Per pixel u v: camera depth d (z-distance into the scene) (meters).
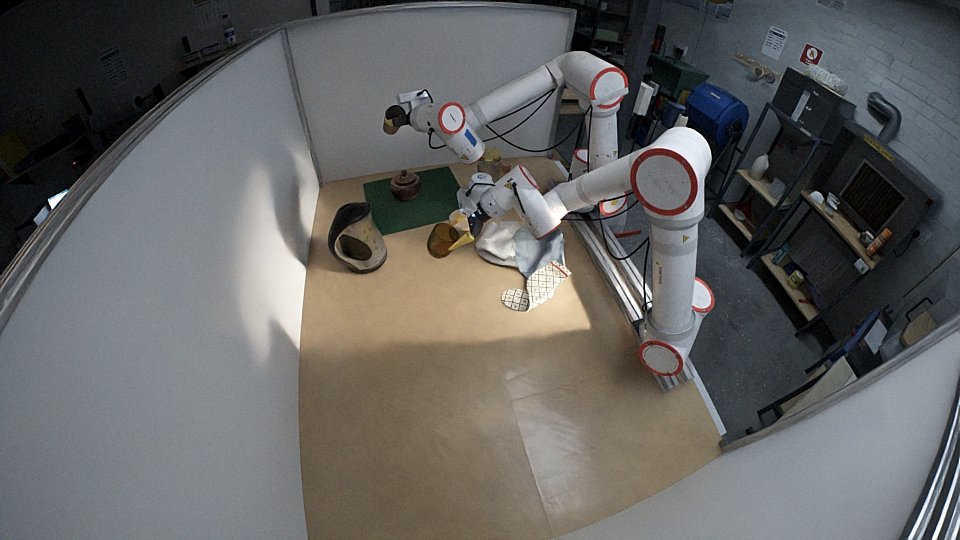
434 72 1.140
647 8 0.795
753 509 0.234
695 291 0.734
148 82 1.306
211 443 0.366
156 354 0.300
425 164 1.465
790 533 0.142
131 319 0.264
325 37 0.912
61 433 0.128
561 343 0.922
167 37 1.177
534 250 1.139
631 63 0.971
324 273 1.046
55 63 0.813
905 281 1.189
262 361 0.620
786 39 1.669
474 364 0.871
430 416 0.772
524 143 1.505
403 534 0.578
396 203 1.286
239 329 0.550
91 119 1.123
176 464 0.274
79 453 0.140
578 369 0.870
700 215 0.481
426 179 1.399
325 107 1.120
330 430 0.722
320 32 0.891
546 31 1.092
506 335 0.933
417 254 1.118
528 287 1.042
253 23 1.397
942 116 0.719
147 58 1.194
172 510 0.232
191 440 0.322
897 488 0.087
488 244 1.114
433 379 0.837
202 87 0.436
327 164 1.316
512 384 0.838
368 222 0.958
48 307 0.144
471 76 1.190
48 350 0.137
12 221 1.173
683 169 0.424
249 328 0.592
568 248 1.169
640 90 1.045
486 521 0.610
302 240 1.049
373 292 1.007
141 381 0.260
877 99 1.085
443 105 0.705
